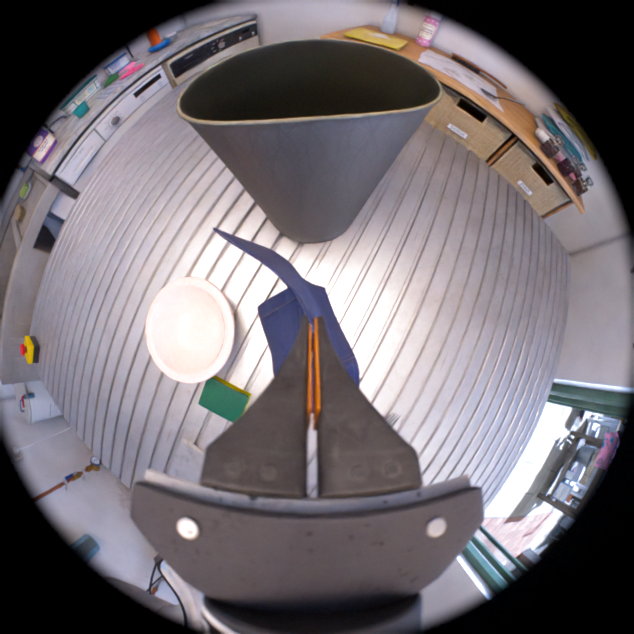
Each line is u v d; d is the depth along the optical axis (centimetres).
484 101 30.9
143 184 41.4
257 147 14.3
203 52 42.9
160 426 38.3
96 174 42.0
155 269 40.5
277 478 5.3
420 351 41.2
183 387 38.9
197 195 41.4
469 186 43.3
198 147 42.6
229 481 5.0
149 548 58.8
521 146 37.2
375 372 39.9
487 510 108.1
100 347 38.7
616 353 31.8
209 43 39.6
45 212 34.2
